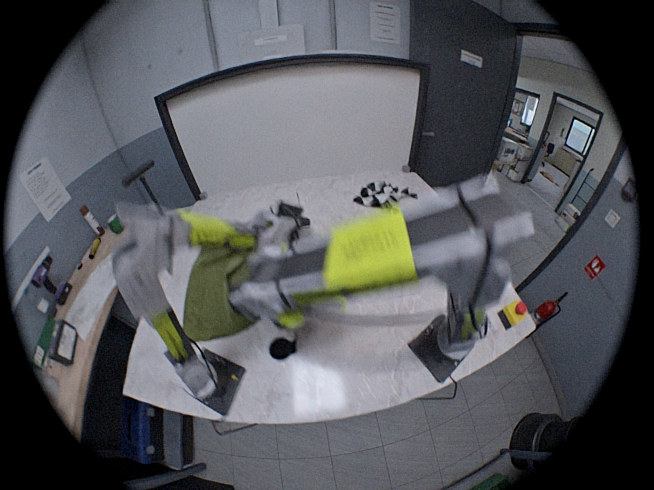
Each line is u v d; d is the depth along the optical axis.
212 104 0.691
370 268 0.141
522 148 2.227
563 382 0.426
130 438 0.320
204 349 0.410
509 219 0.095
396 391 0.336
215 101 0.685
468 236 0.111
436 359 0.354
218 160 0.899
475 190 0.128
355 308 0.507
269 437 0.708
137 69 0.583
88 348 0.277
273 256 0.239
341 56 0.605
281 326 0.272
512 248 1.535
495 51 0.591
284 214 0.412
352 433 0.721
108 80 0.526
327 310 0.509
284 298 0.184
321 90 0.739
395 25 0.686
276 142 0.894
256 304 0.217
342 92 0.755
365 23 0.687
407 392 0.329
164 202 1.326
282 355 0.413
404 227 0.148
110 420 0.373
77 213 0.575
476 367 0.330
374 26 0.699
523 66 1.544
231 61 0.765
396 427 0.712
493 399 0.662
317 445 0.678
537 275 0.872
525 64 1.476
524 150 2.194
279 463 0.589
